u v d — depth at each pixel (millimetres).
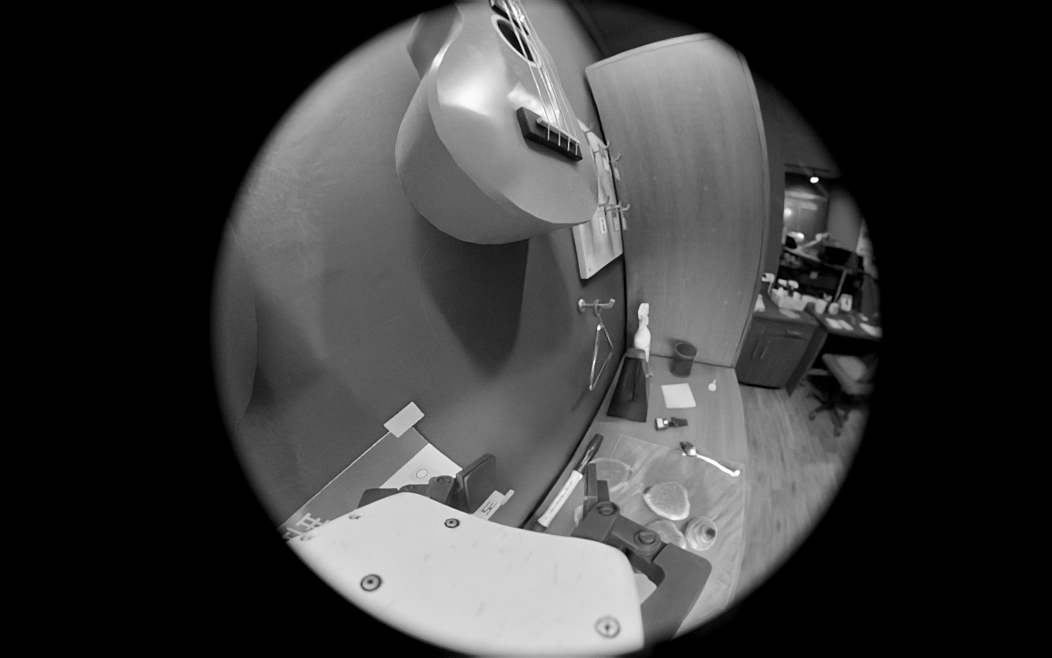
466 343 165
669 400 470
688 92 172
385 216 89
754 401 911
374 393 98
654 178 379
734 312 414
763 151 154
